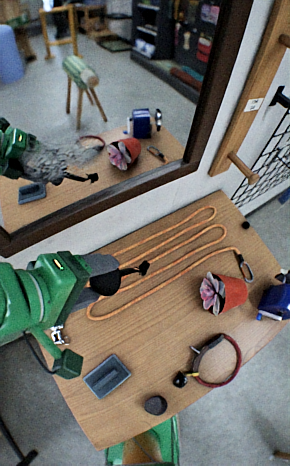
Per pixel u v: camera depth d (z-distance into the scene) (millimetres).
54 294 201
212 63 233
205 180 585
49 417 894
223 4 153
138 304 514
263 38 223
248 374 1065
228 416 939
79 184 317
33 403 923
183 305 517
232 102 345
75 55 155
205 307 486
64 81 173
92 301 316
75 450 802
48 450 775
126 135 283
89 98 205
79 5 114
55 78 166
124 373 418
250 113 373
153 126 294
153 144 329
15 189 251
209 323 496
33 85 159
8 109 164
